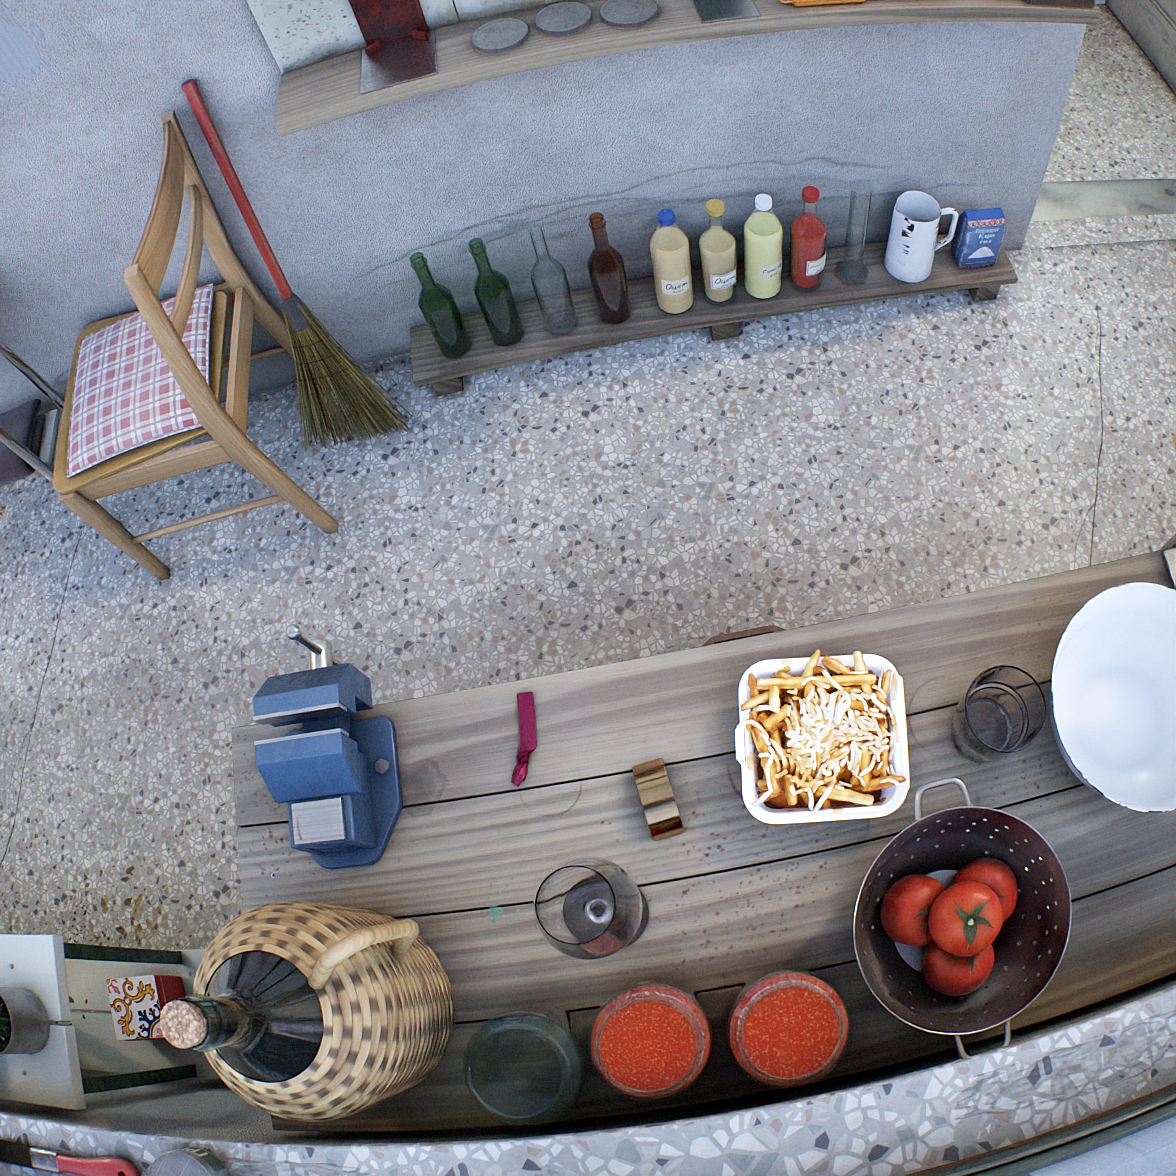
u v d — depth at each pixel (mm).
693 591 1794
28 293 1621
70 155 1338
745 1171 568
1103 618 825
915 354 1914
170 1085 1230
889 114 1571
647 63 1423
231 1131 836
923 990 754
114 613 1968
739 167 1687
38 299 1646
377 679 1820
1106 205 1999
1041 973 695
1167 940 741
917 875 774
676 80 1466
